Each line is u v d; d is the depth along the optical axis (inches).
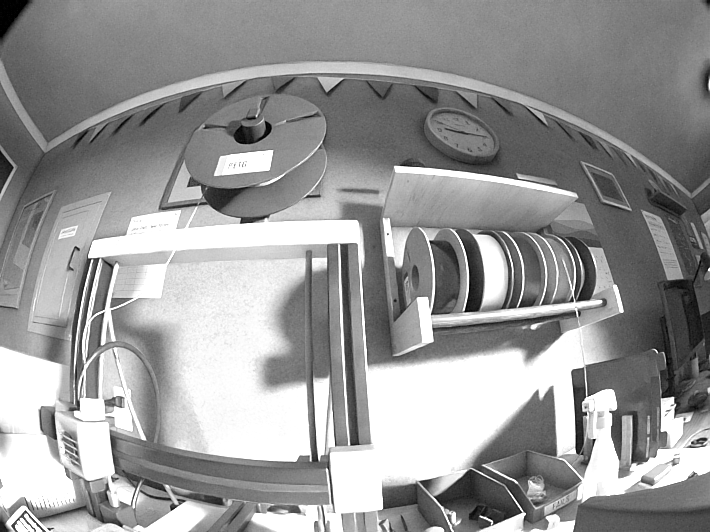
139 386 19.06
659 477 6.48
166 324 21.83
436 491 17.55
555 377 24.04
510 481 14.21
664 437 9.45
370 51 37.43
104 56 20.71
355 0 27.39
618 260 32.02
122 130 31.75
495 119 40.02
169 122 32.53
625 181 42.82
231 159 11.05
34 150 24.57
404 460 20.08
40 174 26.73
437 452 20.54
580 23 23.13
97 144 30.28
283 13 28.05
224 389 20.60
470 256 19.06
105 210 25.43
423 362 23.55
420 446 20.67
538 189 22.29
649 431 10.34
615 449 13.28
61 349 17.80
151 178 27.95
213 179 10.54
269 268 25.23
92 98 27.54
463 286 17.57
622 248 33.31
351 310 11.15
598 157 43.53
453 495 17.46
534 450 20.89
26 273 19.33
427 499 15.12
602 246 32.38
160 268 23.71
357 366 10.34
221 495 6.73
